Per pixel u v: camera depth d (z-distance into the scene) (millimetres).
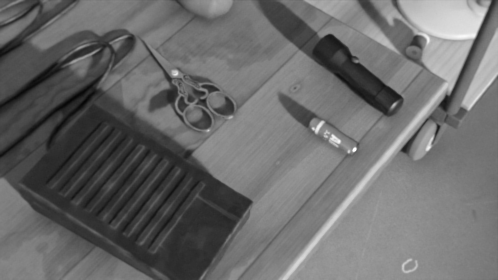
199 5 684
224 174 609
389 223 1445
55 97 651
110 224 533
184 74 665
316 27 710
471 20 1442
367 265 1391
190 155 619
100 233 530
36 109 643
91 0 722
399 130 641
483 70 1399
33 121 635
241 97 657
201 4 682
